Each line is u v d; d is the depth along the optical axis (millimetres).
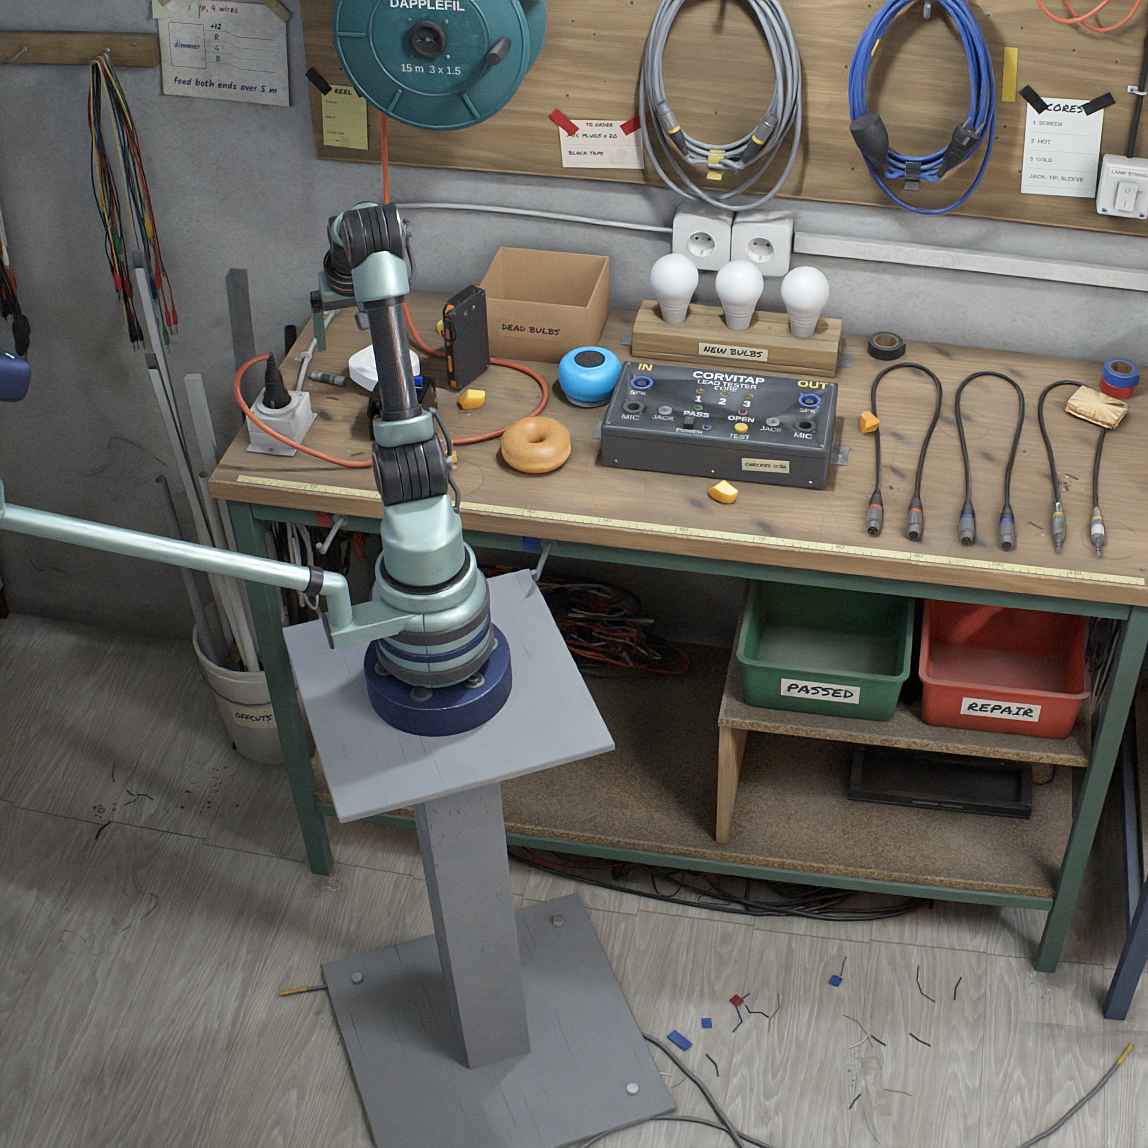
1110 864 2739
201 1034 2370
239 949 2505
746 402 2185
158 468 2803
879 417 2286
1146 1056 2428
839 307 2436
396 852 2691
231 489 2110
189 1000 2418
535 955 2525
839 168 2276
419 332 2409
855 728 2292
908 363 2387
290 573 1695
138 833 2678
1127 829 2569
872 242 2350
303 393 2187
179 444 2418
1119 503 2155
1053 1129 2314
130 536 1590
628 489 2133
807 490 2148
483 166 2341
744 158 2203
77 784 2753
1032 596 2078
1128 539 2096
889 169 2212
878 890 2478
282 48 2274
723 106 2239
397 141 2331
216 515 2426
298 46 2272
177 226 2486
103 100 2359
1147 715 2750
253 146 2382
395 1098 2297
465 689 1861
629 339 2411
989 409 2314
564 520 2077
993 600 2090
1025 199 2268
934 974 2547
